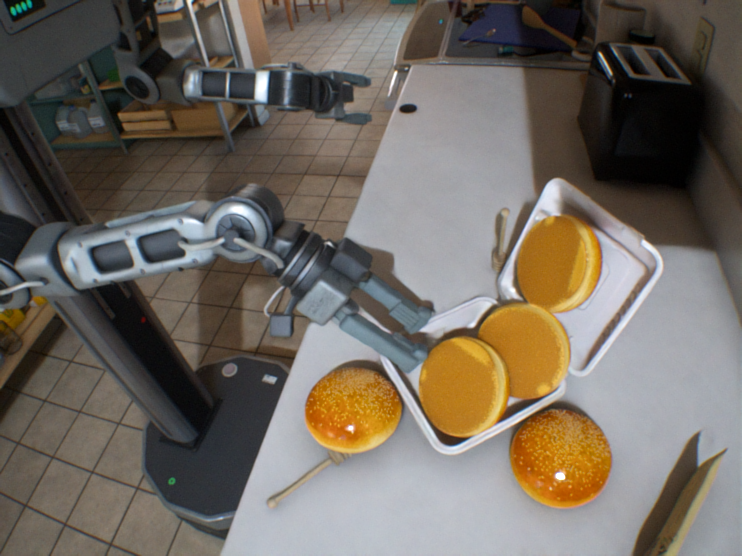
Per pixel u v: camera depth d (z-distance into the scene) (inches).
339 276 17.67
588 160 34.11
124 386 40.07
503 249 28.03
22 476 56.61
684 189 30.55
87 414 63.80
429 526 17.26
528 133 37.71
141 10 28.03
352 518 17.82
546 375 18.63
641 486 17.03
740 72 23.23
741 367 20.01
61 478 56.36
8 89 16.87
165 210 18.96
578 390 20.71
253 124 123.39
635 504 16.55
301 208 94.33
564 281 18.14
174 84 31.28
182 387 44.88
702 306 23.08
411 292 26.32
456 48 52.75
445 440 19.78
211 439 48.54
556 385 18.62
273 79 29.20
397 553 16.63
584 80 44.16
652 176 30.03
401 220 31.01
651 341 22.02
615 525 16.12
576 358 20.04
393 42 163.77
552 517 16.82
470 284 26.27
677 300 23.63
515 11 62.74
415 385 21.99
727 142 25.56
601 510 16.66
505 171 33.96
